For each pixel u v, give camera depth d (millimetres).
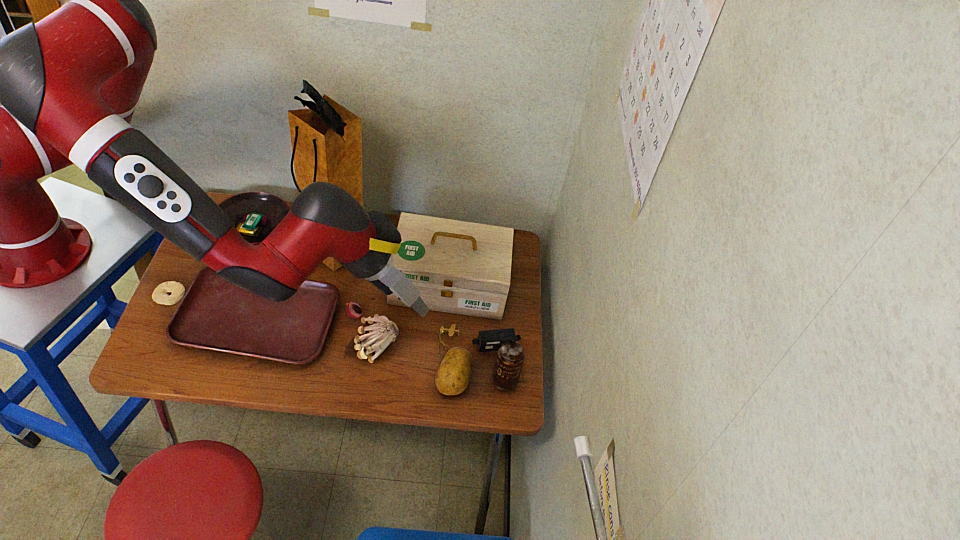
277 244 930
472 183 1517
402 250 1320
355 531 1730
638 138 906
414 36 1254
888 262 369
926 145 350
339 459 1860
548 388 1390
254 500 1318
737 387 533
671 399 676
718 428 559
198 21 1250
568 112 1365
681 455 633
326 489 1797
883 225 377
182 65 1321
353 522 1745
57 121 831
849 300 400
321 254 957
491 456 1412
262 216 1468
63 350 1757
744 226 554
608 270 997
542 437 1395
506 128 1401
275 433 1889
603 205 1079
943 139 338
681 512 617
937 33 351
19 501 1673
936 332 327
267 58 1301
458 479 1865
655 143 825
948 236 327
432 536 1326
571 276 1281
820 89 460
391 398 1222
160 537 1241
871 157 395
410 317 1358
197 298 1313
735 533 509
